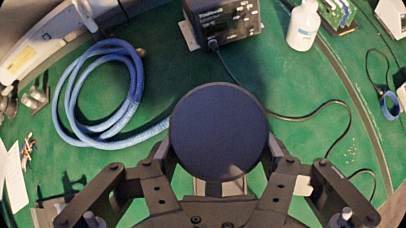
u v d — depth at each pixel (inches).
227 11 13.70
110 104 16.44
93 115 16.34
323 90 14.17
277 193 2.82
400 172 10.21
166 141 5.34
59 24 16.35
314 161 3.83
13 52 15.12
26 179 15.10
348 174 11.57
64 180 14.52
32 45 16.24
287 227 2.36
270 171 4.53
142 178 3.70
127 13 20.75
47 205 13.47
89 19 15.70
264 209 2.49
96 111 16.43
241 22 14.81
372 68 14.07
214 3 13.02
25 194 14.44
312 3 11.32
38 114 17.78
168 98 15.78
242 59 16.11
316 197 3.72
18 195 14.49
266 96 14.71
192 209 2.95
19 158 16.20
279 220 2.17
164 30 18.51
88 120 16.25
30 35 15.11
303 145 13.02
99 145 14.16
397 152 10.94
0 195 14.78
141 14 20.08
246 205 2.95
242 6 13.64
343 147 12.37
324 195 3.71
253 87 15.11
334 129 12.98
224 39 15.72
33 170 15.36
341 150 12.33
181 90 15.87
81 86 17.80
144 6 20.69
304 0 11.75
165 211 2.60
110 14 21.79
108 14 21.65
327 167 3.54
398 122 11.79
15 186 14.96
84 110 16.70
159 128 14.29
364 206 2.22
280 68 15.36
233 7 13.54
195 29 14.84
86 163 14.82
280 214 2.28
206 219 2.72
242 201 3.06
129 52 16.56
